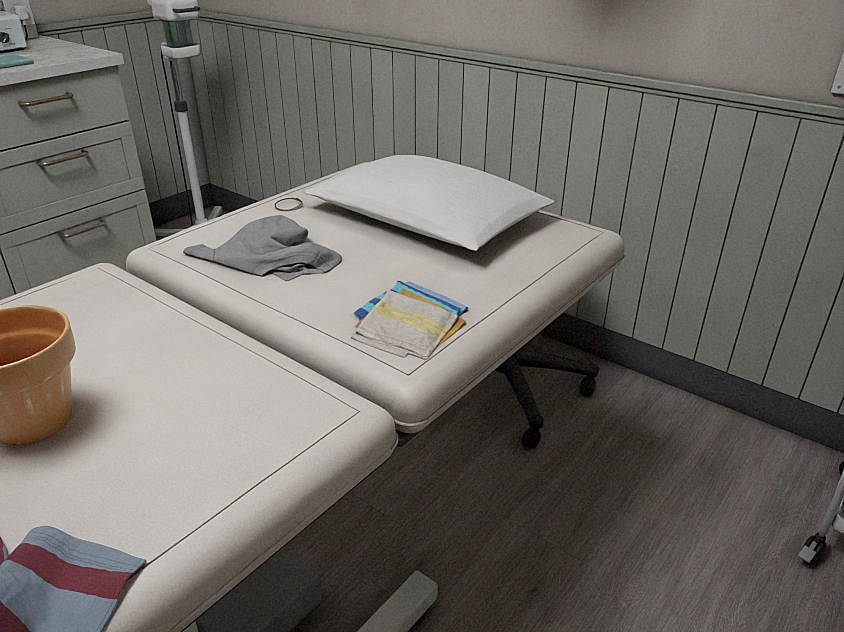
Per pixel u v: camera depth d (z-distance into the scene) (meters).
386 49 2.254
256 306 1.112
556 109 1.964
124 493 0.759
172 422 0.861
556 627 1.410
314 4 2.387
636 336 2.108
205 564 0.697
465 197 1.277
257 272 1.192
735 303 1.867
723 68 1.654
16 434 0.807
